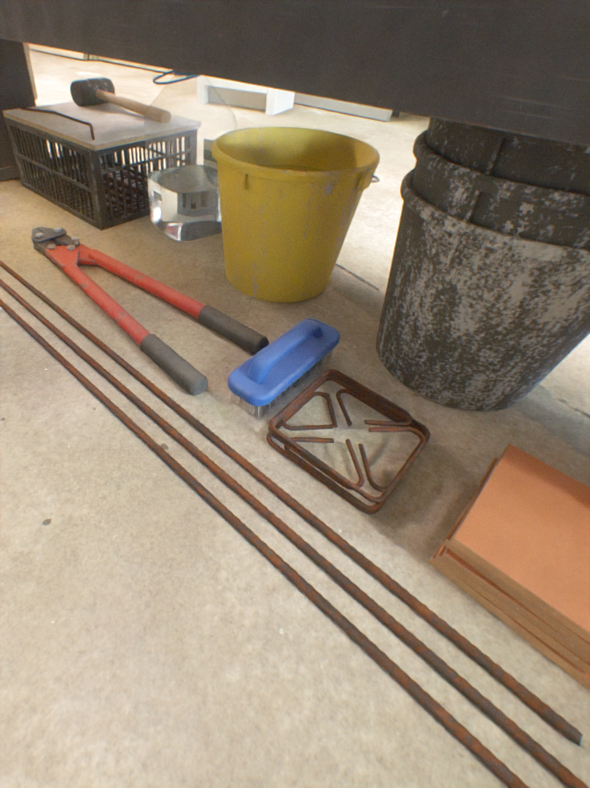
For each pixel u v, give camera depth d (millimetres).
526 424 557
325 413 562
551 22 292
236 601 388
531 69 310
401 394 593
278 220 640
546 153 359
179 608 382
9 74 1077
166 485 476
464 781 303
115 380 587
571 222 377
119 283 796
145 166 1210
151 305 744
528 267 412
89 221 984
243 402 555
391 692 340
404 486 482
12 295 747
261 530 439
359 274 843
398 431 505
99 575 402
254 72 468
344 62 398
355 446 523
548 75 305
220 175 675
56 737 315
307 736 319
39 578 399
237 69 482
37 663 349
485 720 329
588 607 335
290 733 320
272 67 451
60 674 344
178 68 541
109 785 297
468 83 340
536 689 344
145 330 643
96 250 831
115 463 496
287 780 301
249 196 635
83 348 651
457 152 419
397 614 383
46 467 490
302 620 377
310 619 378
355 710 331
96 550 419
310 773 304
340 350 662
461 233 428
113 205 1079
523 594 350
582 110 301
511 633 374
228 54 481
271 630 371
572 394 601
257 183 613
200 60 512
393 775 304
